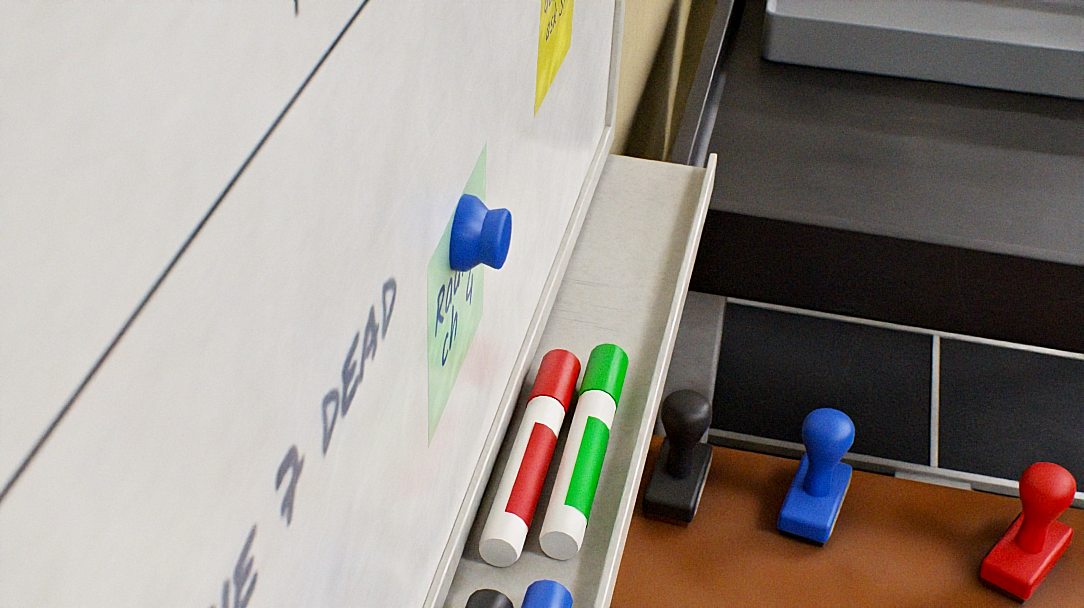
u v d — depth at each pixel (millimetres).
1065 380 1371
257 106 312
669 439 898
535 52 612
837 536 905
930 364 1380
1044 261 915
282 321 351
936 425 1309
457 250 513
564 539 611
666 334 725
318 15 341
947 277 935
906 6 1252
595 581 609
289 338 358
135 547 287
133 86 254
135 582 289
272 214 332
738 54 1177
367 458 450
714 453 959
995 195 1029
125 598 286
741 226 945
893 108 1120
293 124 336
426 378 511
